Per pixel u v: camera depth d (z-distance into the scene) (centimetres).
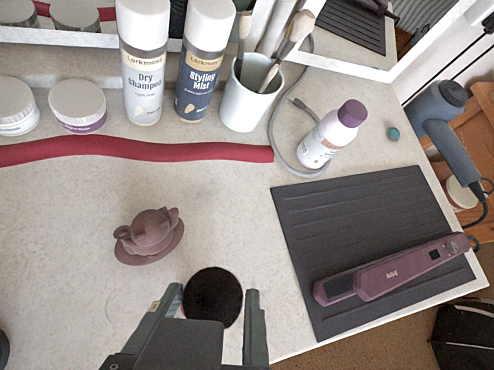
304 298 37.1
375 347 115.7
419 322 125.9
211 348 12.3
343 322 37.3
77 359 28.3
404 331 122.1
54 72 37.4
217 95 46.5
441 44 65.3
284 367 103.2
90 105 35.2
